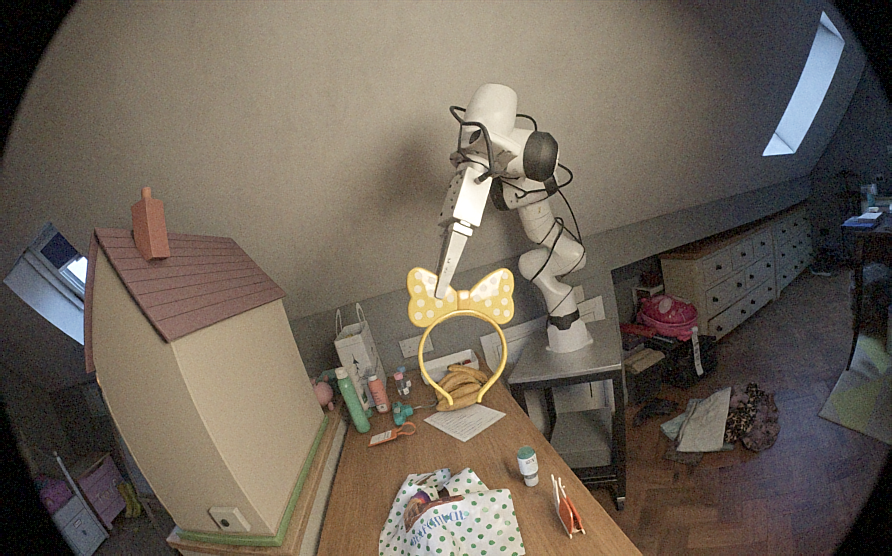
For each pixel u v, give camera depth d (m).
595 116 1.009
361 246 1.226
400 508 0.539
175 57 0.431
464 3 0.599
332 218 1.064
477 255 1.512
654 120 1.078
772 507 0.571
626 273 2.435
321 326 1.500
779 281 2.051
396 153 0.938
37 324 0.655
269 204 0.917
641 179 1.390
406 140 0.910
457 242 0.477
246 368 0.600
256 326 0.711
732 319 1.887
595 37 0.736
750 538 0.522
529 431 0.745
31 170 0.299
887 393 0.413
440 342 1.594
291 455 0.644
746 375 1.434
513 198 0.962
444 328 1.592
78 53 0.223
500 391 1.009
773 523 0.503
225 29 0.449
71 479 0.685
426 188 1.093
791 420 0.887
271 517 0.442
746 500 0.696
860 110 0.991
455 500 0.463
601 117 1.018
